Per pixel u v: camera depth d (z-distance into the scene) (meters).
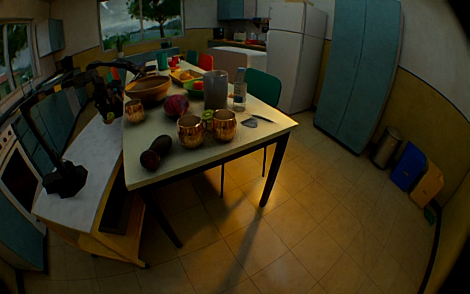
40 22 1.084
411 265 0.387
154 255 0.856
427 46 0.525
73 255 0.672
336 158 1.604
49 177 0.487
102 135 0.863
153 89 0.773
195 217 1.122
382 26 0.801
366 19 0.921
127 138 0.643
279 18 1.769
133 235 0.767
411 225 0.710
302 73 1.981
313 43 1.780
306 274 0.730
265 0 2.430
